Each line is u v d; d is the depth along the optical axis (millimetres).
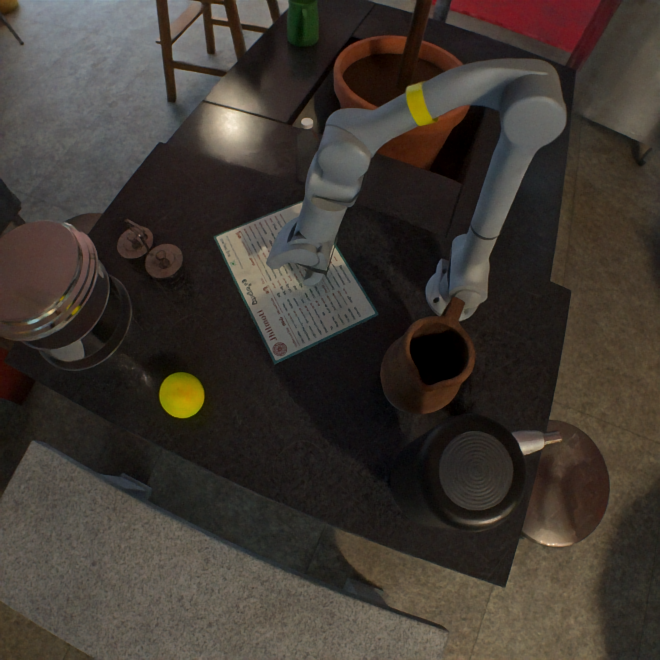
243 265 823
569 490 964
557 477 976
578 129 2133
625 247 1835
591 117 1941
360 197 1264
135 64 2132
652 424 1511
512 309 824
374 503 674
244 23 1947
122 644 788
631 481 1421
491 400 751
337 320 791
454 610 1238
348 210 888
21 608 794
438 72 1466
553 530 925
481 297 707
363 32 1619
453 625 1220
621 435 1488
